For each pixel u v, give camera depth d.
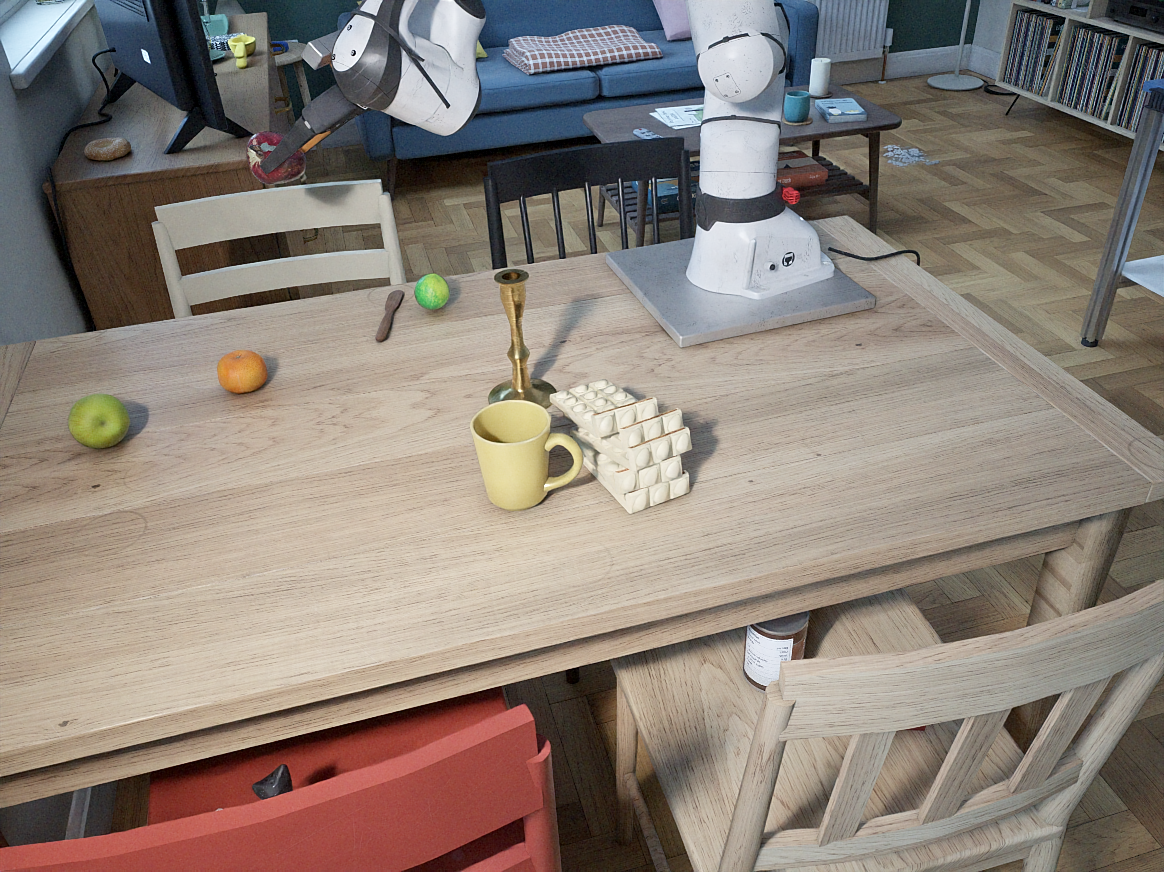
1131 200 2.497
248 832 0.608
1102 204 3.617
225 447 1.167
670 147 1.760
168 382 1.304
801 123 3.202
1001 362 1.258
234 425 1.207
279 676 0.861
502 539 1.004
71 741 0.819
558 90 3.834
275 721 0.940
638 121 3.315
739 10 1.179
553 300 1.462
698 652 1.252
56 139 2.093
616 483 1.011
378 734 1.164
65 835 1.432
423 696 0.977
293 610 0.930
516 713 0.668
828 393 1.213
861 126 3.169
